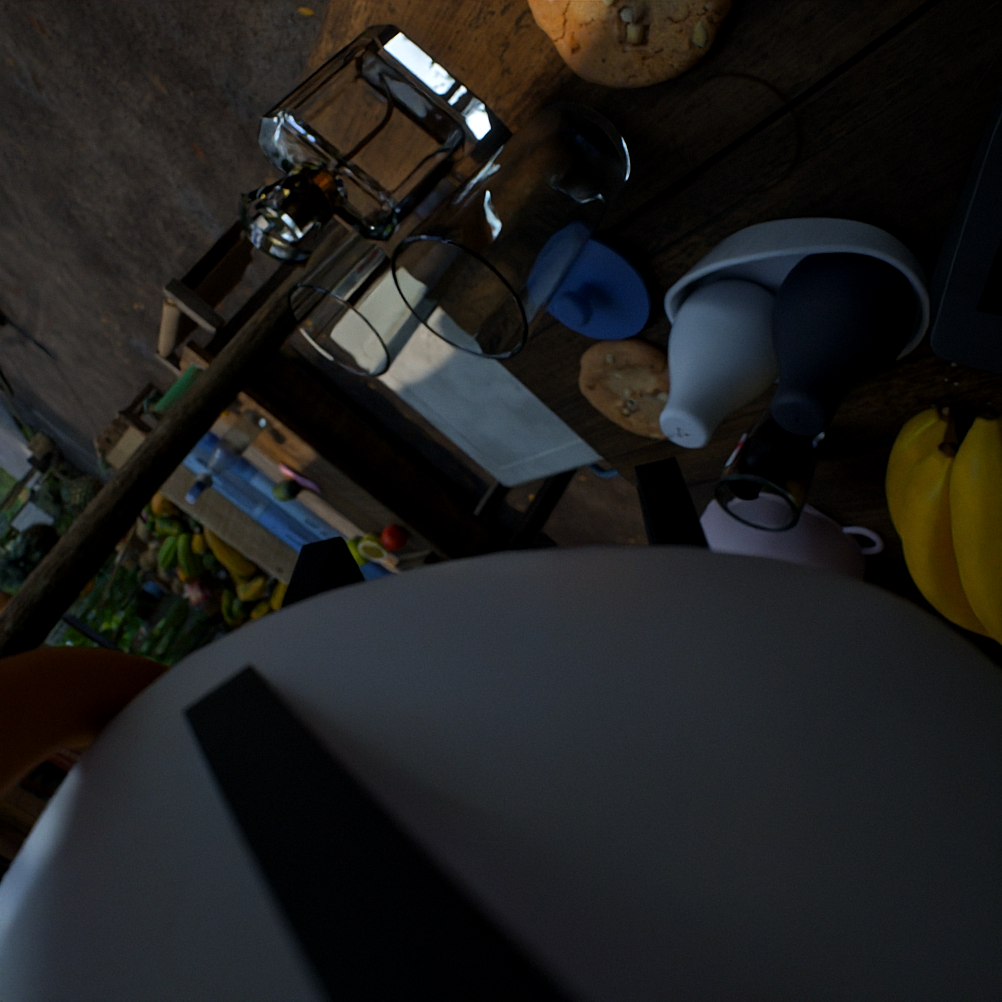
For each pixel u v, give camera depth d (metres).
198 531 2.884
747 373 0.327
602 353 0.446
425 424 2.873
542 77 0.314
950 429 0.327
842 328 0.275
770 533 0.463
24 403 8.802
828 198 0.288
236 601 3.245
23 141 2.673
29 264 3.951
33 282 4.205
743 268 0.339
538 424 0.992
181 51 1.756
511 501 3.047
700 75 0.274
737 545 0.472
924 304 0.285
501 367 0.923
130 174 2.445
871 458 0.401
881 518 0.439
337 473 1.508
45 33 1.993
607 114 0.313
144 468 1.222
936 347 0.246
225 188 2.205
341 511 1.737
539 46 0.301
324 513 1.840
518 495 2.959
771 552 0.459
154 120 2.085
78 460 10.583
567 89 0.312
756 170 0.296
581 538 2.973
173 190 2.383
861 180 0.273
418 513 1.592
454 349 0.948
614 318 0.413
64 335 4.849
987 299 0.233
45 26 1.967
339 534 2.977
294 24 1.495
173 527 3.171
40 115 2.426
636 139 0.316
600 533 2.837
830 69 0.245
